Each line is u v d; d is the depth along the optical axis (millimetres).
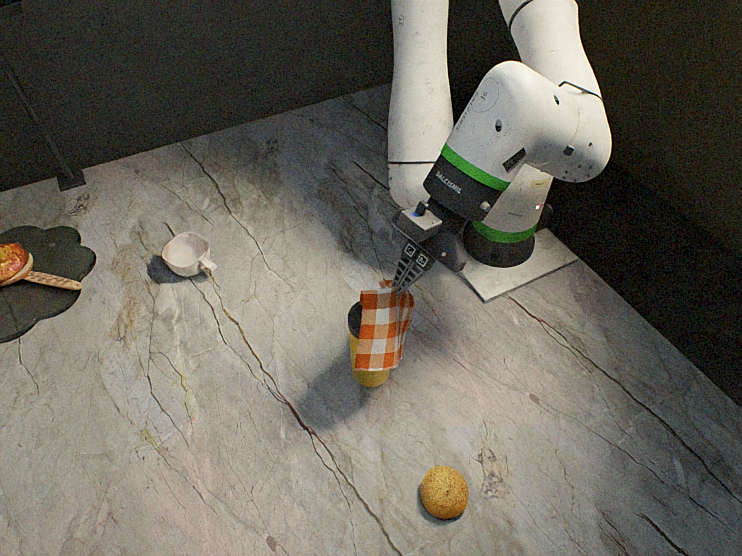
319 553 735
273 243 1137
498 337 973
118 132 2266
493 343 964
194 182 1275
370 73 2659
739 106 1983
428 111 891
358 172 1298
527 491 789
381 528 756
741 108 1979
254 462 820
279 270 1085
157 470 813
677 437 844
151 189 1259
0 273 1000
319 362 939
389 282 820
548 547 738
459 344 963
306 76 2502
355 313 791
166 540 747
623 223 2339
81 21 1916
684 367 929
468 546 740
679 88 2175
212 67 2260
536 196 941
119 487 796
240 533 752
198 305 1026
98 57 2025
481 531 753
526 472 808
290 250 1123
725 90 2009
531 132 623
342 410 878
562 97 636
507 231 1004
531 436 846
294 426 859
